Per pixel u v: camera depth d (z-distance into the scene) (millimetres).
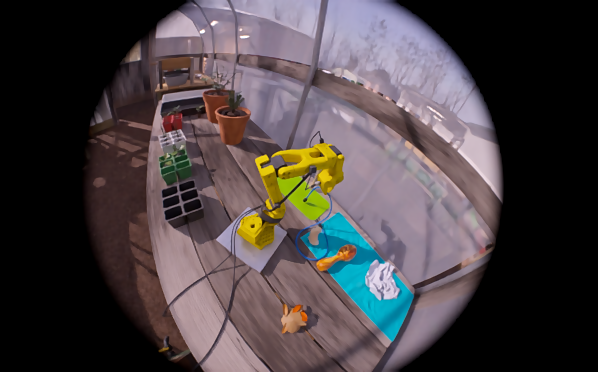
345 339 265
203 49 1974
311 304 328
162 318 555
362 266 440
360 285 390
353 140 645
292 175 277
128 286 569
